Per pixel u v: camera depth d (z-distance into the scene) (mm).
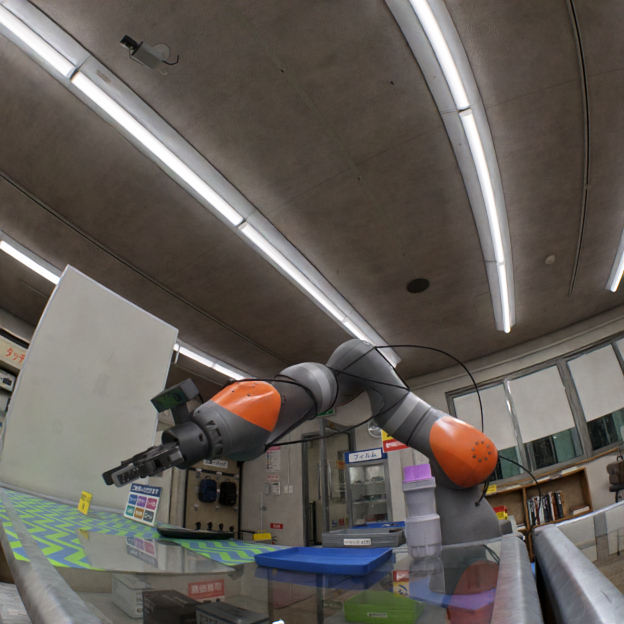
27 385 723
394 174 1539
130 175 1432
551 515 2129
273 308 2560
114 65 911
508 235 1868
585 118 1059
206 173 1464
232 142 1354
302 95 1172
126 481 335
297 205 1711
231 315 2627
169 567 315
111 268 2042
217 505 4051
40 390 760
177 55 946
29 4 482
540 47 829
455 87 1040
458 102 1105
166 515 3431
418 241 1960
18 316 2504
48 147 1159
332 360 873
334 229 1873
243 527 4184
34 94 882
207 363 3256
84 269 2020
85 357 943
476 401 3418
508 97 1092
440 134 1320
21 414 677
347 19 873
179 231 1816
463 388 3551
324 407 717
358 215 1782
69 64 799
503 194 1592
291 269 2058
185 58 965
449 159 1439
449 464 670
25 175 1253
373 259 2104
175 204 1640
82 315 969
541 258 2064
